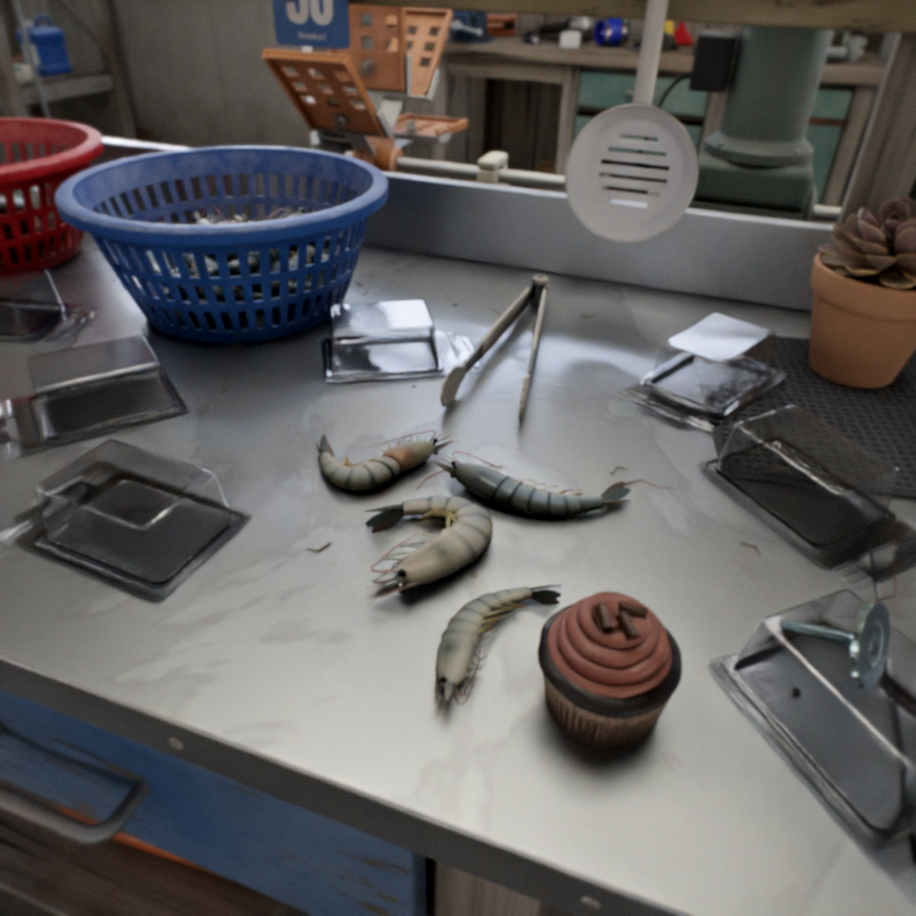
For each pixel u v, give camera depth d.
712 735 0.338
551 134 3.449
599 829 0.300
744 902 0.278
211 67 3.885
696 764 0.325
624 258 0.786
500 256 0.834
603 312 0.736
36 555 0.426
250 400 0.577
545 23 3.211
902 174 0.671
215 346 0.653
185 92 4.016
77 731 0.411
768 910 0.276
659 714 0.326
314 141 3.944
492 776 0.318
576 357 0.652
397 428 0.548
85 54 4.106
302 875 0.409
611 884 0.282
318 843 0.379
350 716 0.341
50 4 4.016
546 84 3.341
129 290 0.638
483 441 0.536
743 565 0.433
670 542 0.448
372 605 0.400
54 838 0.833
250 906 0.779
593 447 0.533
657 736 0.336
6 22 4.072
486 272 0.820
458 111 3.541
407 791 0.312
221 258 0.578
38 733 0.433
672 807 0.309
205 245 0.553
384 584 0.392
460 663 0.352
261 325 0.661
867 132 0.674
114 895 0.784
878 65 2.498
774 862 0.291
